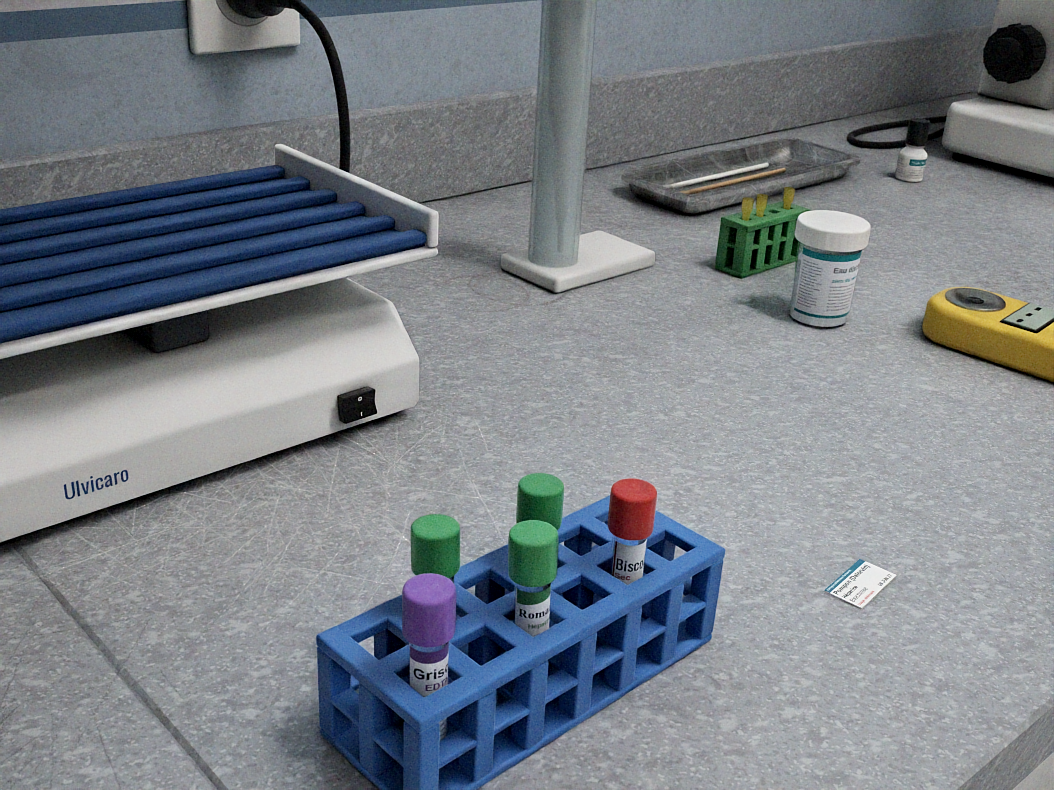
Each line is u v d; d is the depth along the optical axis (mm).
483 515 562
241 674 453
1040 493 608
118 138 808
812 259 769
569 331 761
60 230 584
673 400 681
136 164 804
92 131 795
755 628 495
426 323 761
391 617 416
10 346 474
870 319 807
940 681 471
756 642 487
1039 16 1149
